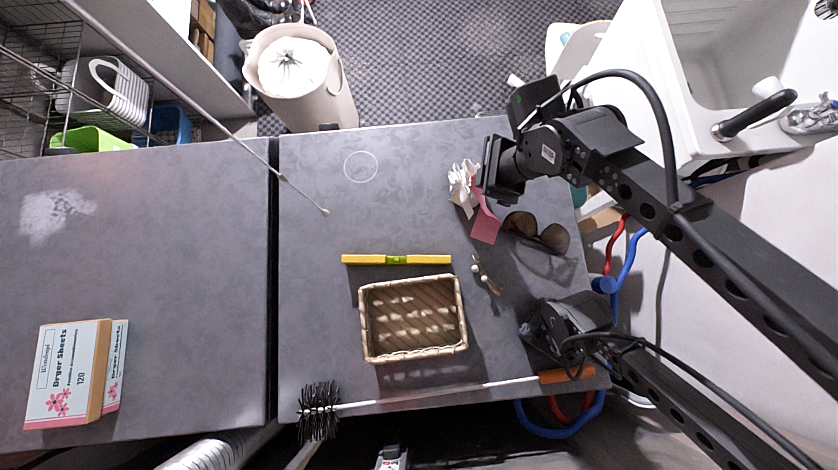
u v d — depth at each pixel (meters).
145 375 0.590
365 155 0.687
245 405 0.578
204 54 1.628
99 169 0.682
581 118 0.298
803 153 0.523
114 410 0.568
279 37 1.375
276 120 1.779
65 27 1.168
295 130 1.511
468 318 0.610
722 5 0.863
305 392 0.543
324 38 1.356
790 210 0.549
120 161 0.686
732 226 0.211
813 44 0.774
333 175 0.677
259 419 0.572
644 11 0.720
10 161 0.687
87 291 0.624
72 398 0.525
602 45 0.913
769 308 0.164
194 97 1.606
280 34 1.363
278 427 0.745
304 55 1.286
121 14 1.140
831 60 0.745
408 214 0.657
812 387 0.542
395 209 0.660
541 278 0.627
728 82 0.974
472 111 1.787
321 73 1.300
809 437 0.554
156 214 0.659
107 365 0.562
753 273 0.189
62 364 0.537
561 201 0.662
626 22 0.796
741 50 0.931
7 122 1.040
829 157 0.491
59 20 1.139
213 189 0.671
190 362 0.594
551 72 1.322
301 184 0.673
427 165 0.681
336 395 0.564
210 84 1.527
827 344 0.163
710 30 0.943
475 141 0.694
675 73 0.643
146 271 0.633
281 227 0.652
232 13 1.317
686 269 0.779
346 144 0.693
